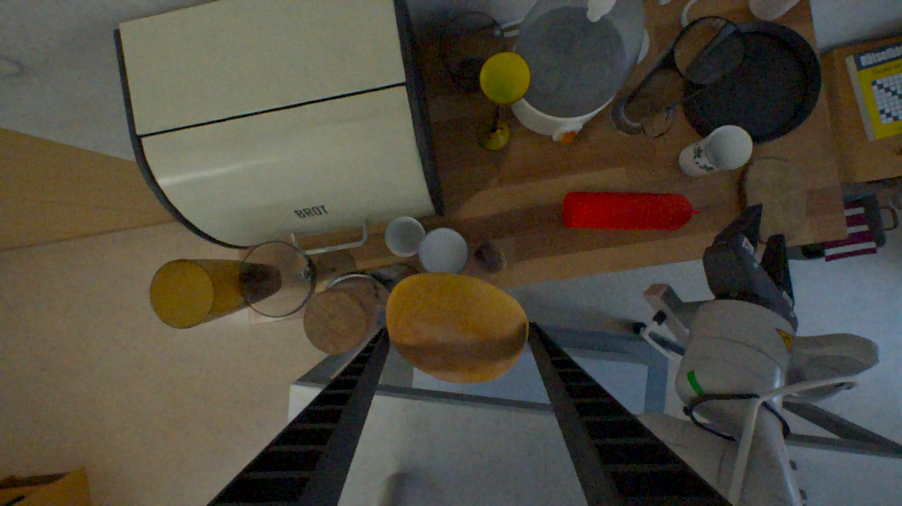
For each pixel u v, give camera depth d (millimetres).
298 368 1385
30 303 1483
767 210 423
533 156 457
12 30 347
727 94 421
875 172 676
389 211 413
